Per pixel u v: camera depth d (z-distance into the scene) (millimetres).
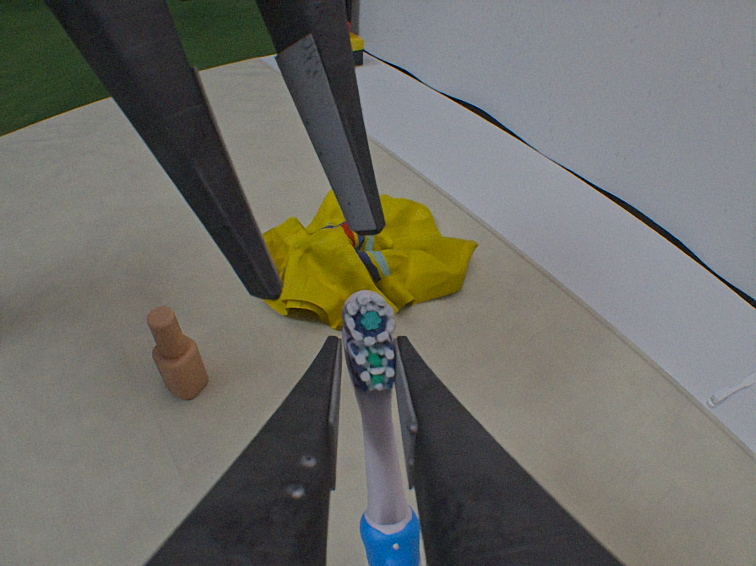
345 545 306
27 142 649
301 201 568
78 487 310
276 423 99
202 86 101
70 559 271
